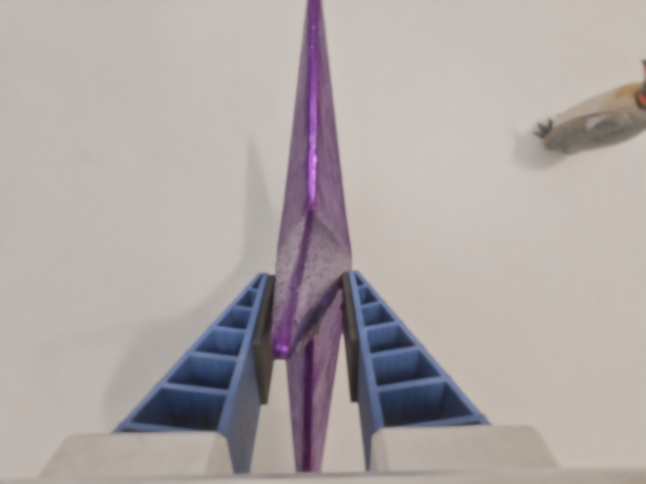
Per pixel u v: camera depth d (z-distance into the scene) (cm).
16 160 25.3
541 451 5.1
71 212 25.4
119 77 24.6
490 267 24.6
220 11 24.0
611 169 23.9
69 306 25.9
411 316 25.1
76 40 24.5
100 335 26.0
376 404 6.4
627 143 23.7
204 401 6.9
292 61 24.1
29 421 26.7
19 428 26.8
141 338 25.9
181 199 25.1
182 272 25.5
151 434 5.6
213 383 8.0
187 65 24.4
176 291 25.6
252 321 8.8
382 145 24.3
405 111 24.1
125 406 26.4
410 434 5.4
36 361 26.4
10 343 26.3
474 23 23.5
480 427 5.5
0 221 25.6
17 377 26.5
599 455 25.4
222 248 25.2
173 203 25.1
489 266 24.6
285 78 24.2
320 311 7.2
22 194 25.4
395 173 24.4
